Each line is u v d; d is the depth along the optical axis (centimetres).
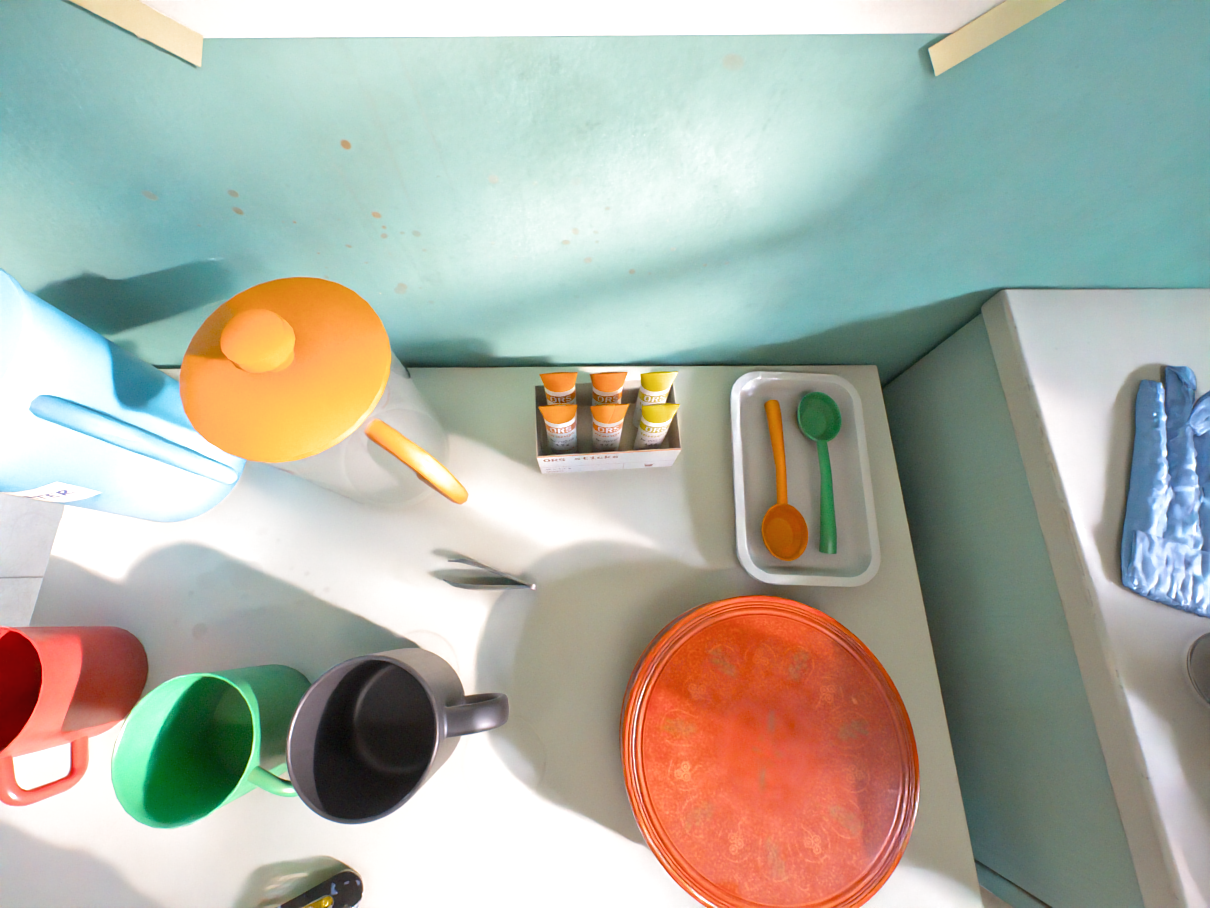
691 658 35.7
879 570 42.5
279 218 30.8
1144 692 29.8
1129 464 34.0
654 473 44.7
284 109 24.2
